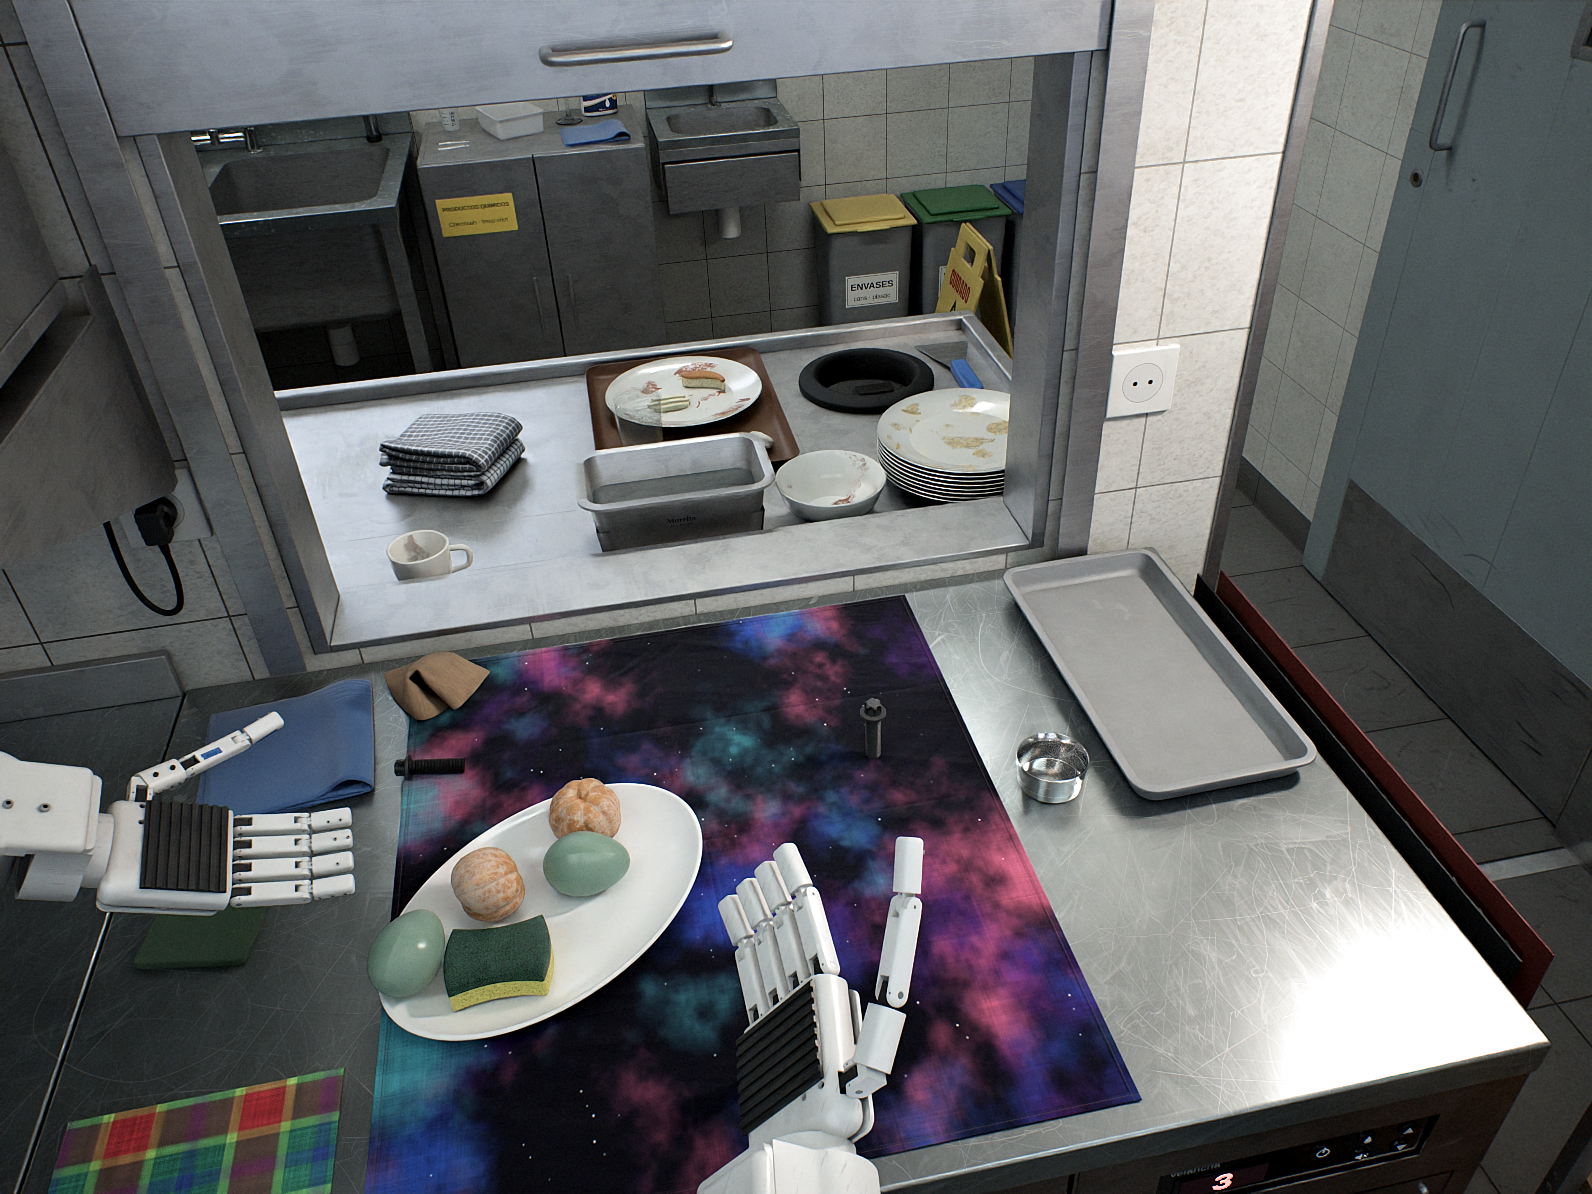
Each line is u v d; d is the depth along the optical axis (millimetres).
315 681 1405
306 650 1408
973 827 1178
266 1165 925
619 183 3257
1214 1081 953
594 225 3308
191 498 1265
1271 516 3241
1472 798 2409
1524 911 2181
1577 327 2098
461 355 3445
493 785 1252
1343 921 1073
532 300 3394
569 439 1928
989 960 1052
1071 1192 965
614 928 1086
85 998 1060
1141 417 1451
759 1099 653
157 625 1351
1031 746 1240
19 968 1088
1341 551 2884
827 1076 622
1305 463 3048
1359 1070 956
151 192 1097
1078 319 1358
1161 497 1527
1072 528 1487
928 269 3754
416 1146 933
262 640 1352
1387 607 2740
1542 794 2345
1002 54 1151
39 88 1033
